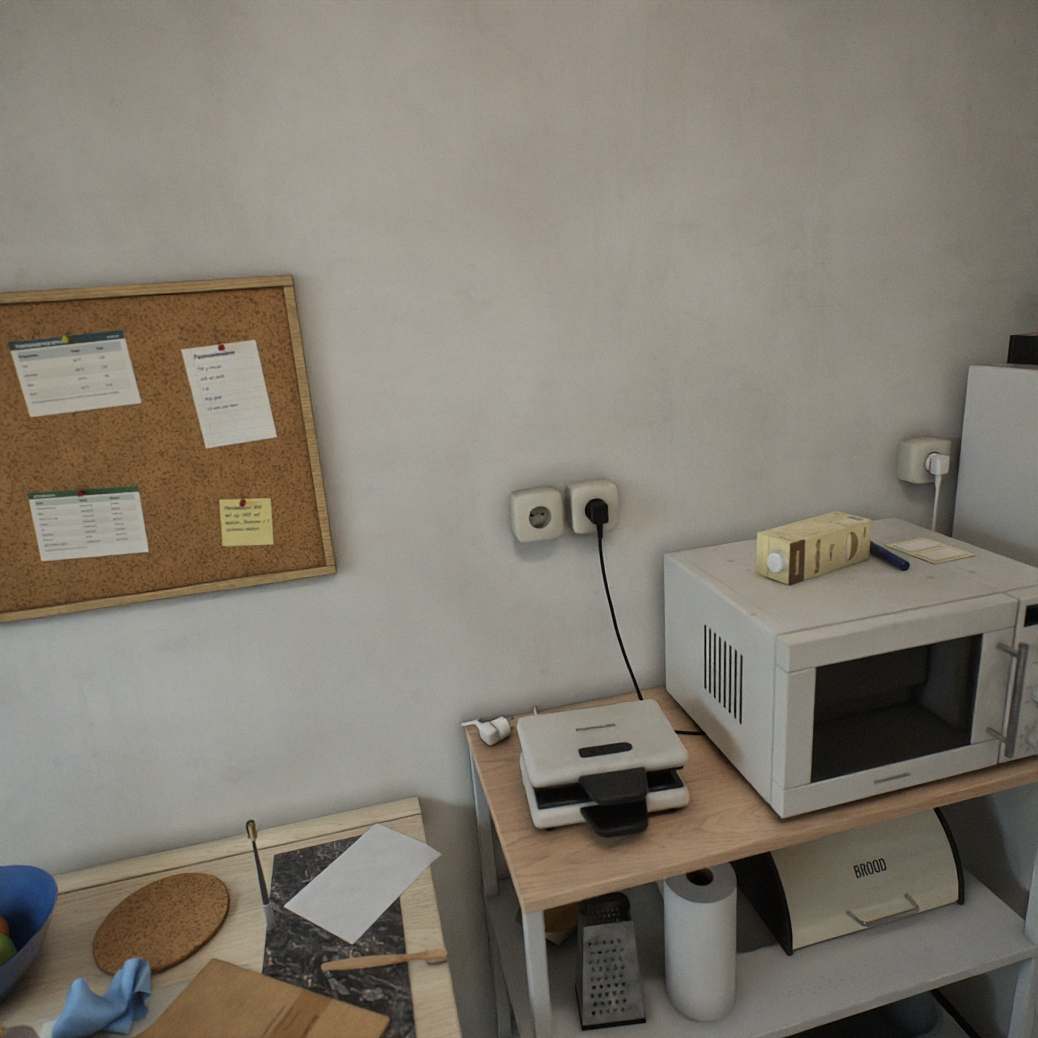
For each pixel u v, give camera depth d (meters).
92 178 0.998
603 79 1.126
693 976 1.128
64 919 1.140
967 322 1.399
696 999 1.138
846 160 1.256
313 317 1.112
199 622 1.188
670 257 1.224
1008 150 1.326
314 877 1.188
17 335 1.014
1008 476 1.316
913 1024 1.443
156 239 1.035
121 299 1.033
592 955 1.119
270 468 1.142
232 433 1.114
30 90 0.957
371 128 1.065
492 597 1.304
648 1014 1.165
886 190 1.288
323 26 1.018
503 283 1.168
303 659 1.247
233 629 1.205
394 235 1.110
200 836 1.285
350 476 1.187
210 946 1.072
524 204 1.145
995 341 1.425
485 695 1.351
